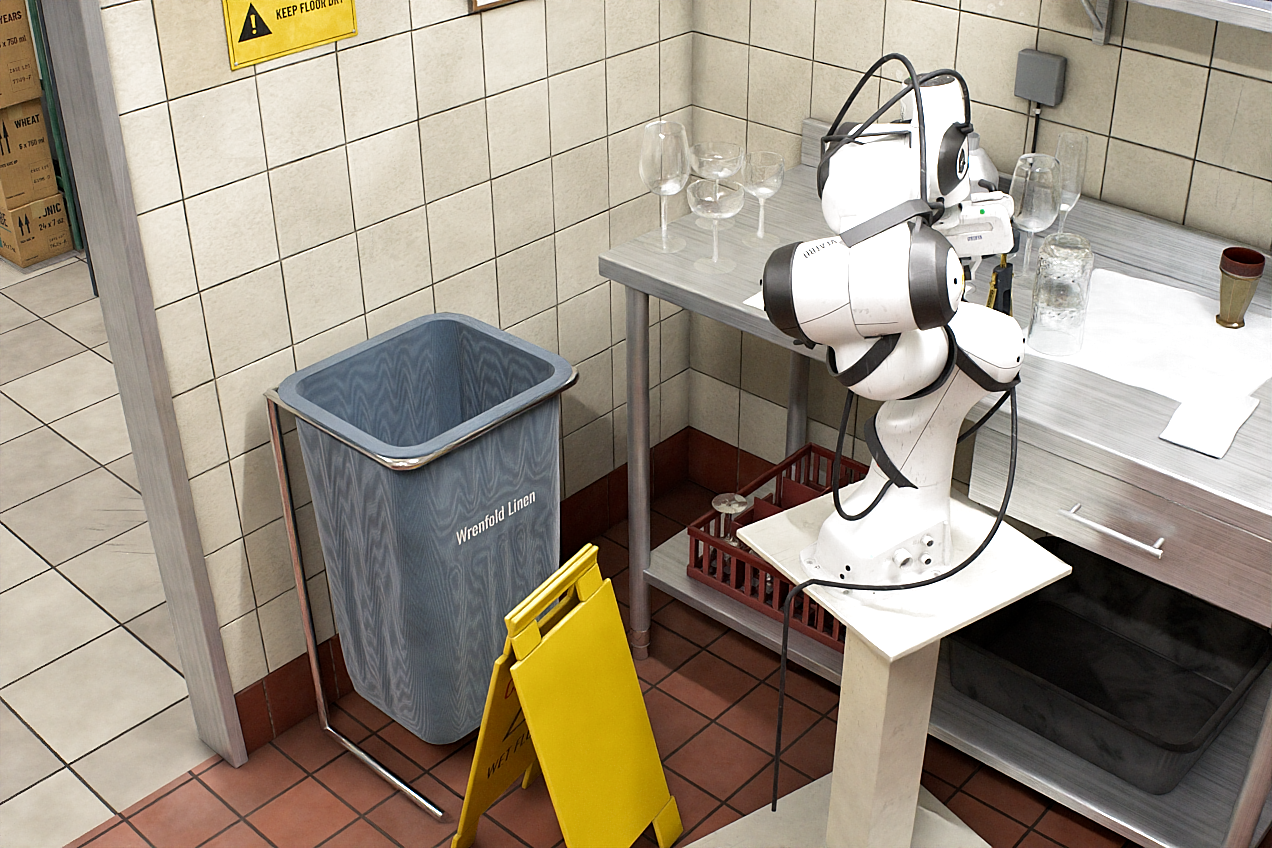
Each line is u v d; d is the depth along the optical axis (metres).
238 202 2.215
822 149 1.826
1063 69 2.345
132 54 1.989
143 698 2.778
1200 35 2.173
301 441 2.344
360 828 2.488
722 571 2.678
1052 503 1.996
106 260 2.136
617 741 2.304
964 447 2.827
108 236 2.099
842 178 1.547
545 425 2.358
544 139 2.678
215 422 2.327
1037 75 2.362
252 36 2.125
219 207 2.191
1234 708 2.321
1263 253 2.219
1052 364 2.092
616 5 2.697
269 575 2.532
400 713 2.514
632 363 2.532
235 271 2.256
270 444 2.432
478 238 2.638
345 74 2.284
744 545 2.757
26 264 4.530
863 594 1.915
